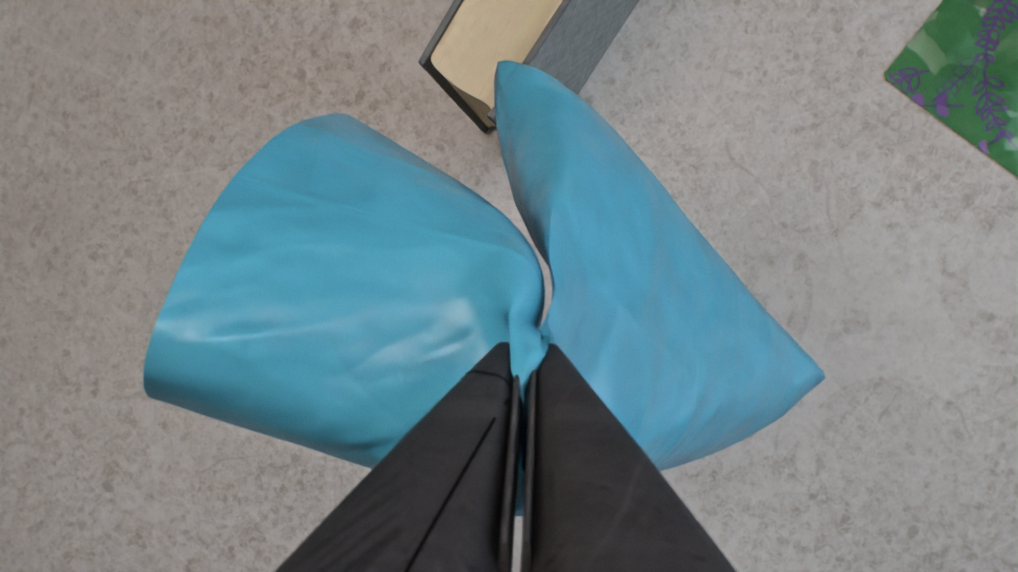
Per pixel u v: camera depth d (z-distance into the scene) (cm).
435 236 17.3
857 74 55.8
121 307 62.0
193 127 60.6
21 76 61.7
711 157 57.1
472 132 58.6
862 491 57.4
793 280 57.0
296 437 17.2
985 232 55.6
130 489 62.8
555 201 18.9
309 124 20.5
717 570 10.4
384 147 21.0
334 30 59.1
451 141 58.8
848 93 55.9
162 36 60.4
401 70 58.8
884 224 56.2
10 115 61.9
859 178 56.2
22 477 63.6
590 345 18.3
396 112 59.0
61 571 63.8
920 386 56.6
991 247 55.6
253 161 18.3
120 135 61.2
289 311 16.2
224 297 16.2
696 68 56.8
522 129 23.0
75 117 61.4
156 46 60.5
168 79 60.6
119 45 60.8
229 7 59.8
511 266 16.4
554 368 14.8
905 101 55.6
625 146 24.7
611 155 22.6
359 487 11.8
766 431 57.8
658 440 22.1
